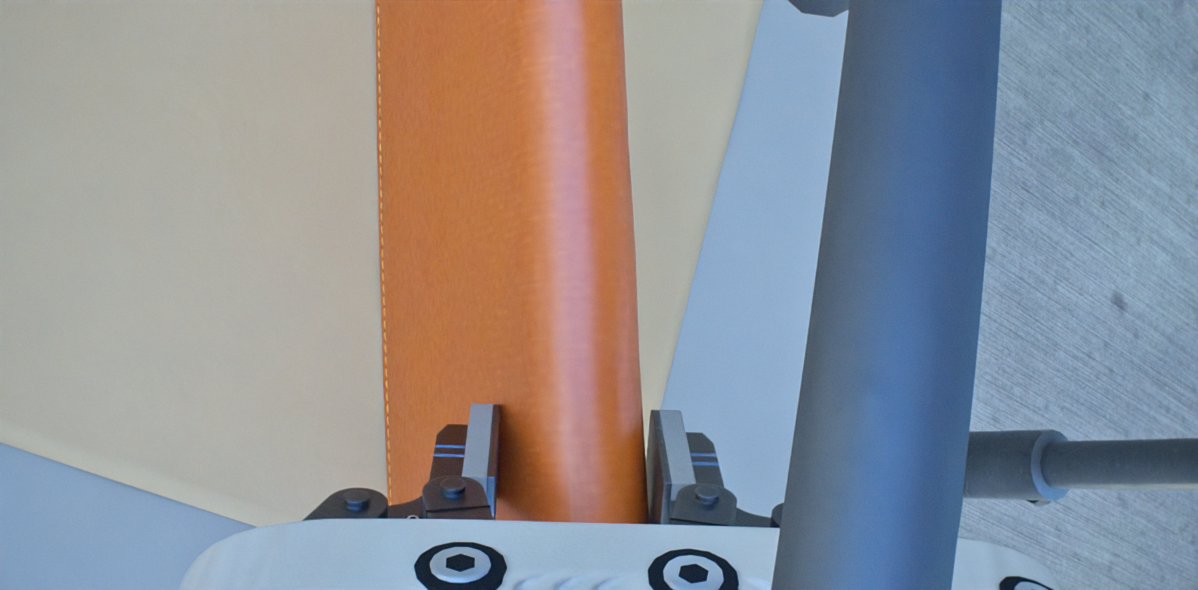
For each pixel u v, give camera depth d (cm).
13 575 30.9
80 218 32.6
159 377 33.2
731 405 43.1
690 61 43.6
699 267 43.0
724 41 44.5
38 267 31.9
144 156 33.6
